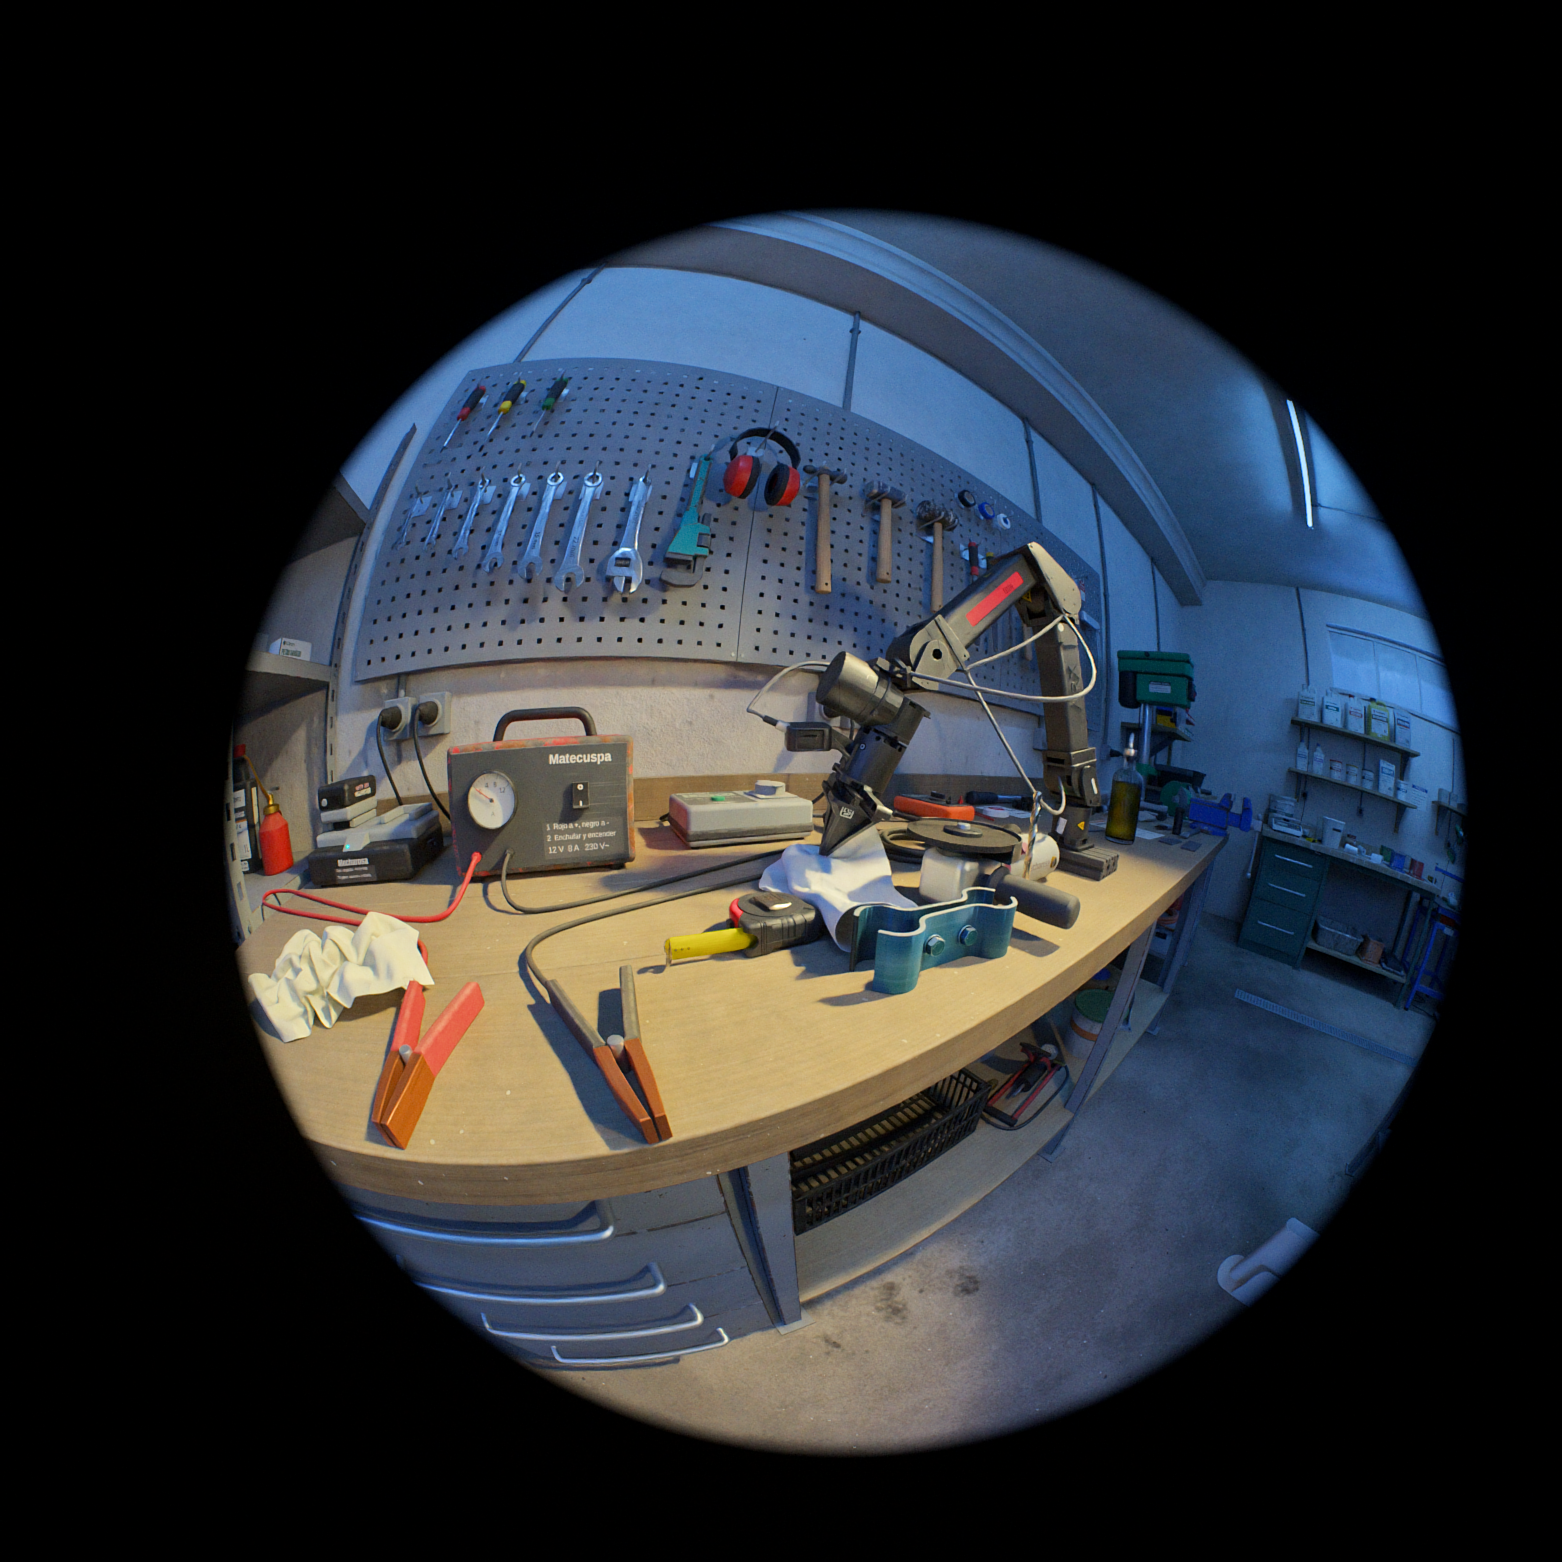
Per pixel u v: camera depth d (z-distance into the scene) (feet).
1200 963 6.241
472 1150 0.302
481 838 1.179
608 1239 0.495
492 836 1.206
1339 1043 2.601
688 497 1.919
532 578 1.752
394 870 1.007
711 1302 0.895
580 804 1.373
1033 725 4.622
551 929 0.974
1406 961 2.549
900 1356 1.096
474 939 0.851
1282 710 6.405
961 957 1.086
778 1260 1.016
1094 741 5.655
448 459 0.920
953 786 3.848
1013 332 2.134
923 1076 0.748
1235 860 8.107
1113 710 5.939
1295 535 3.257
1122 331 1.362
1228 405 1.543
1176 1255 1.289
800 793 3.003
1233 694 7.648
